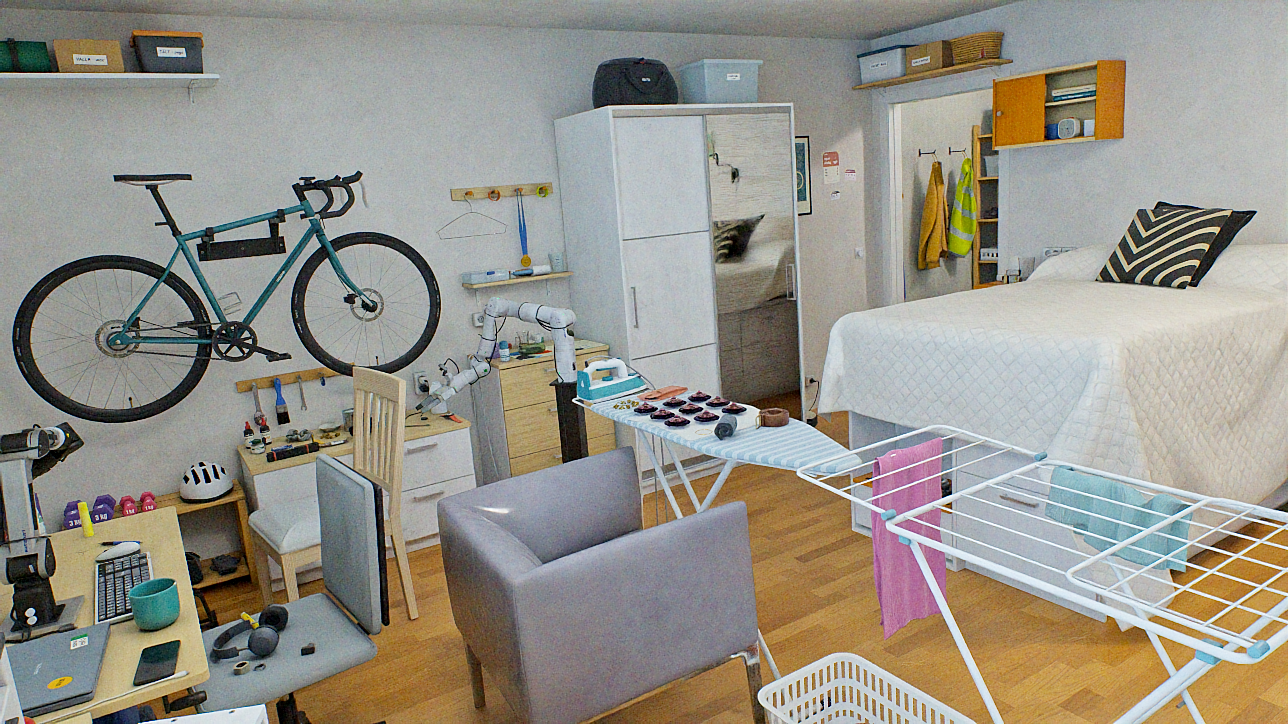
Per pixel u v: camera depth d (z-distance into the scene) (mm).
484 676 2859
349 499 2261
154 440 3710
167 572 2137
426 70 4141
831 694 2414
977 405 3052
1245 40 3873
